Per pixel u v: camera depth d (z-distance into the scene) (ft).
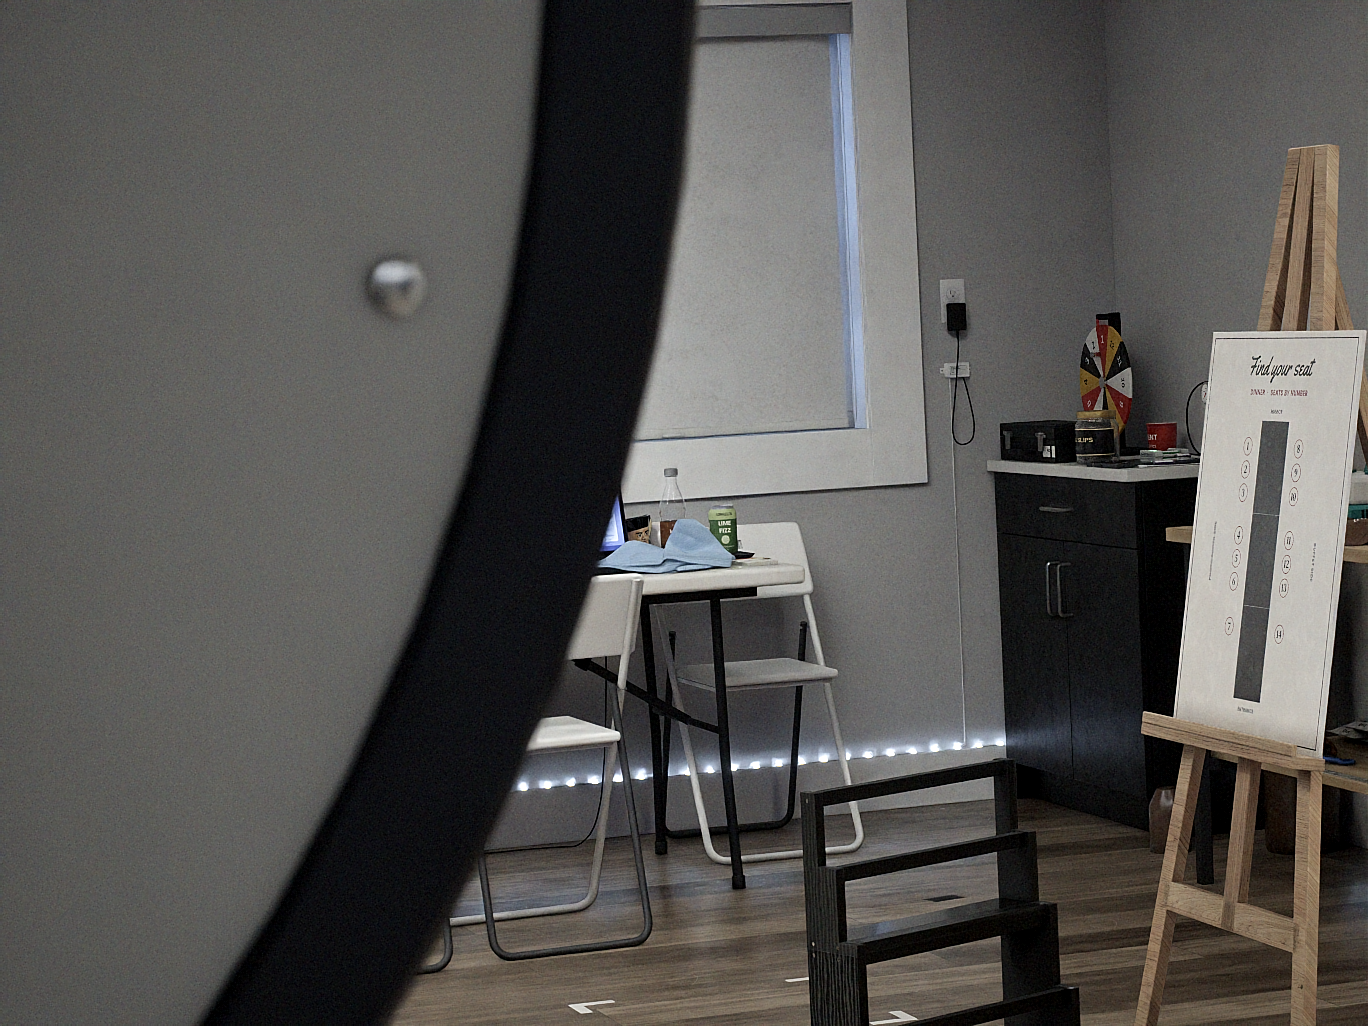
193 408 1.544
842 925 15.811
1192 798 17.228
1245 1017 20.578
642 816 28.743
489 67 1.581
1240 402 17.013
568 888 26.269
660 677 28.789
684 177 1.612
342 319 1.564
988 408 29.631
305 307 1.558
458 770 1.582
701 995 22.005
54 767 1.531
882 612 29.400
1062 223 29.777
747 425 29.021
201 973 1.556
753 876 26.404
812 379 29.218
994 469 29.382
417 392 1.577
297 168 1.555
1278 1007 20.812
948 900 24.969
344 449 1.567
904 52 29.171
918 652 29.522
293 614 1.563
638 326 1.601
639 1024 21.216
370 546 1.573
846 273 29.459
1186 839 17.264
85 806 1.536
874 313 29.187
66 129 1.521
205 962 1.557
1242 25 27.425
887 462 29.284
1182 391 28.855
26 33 1.514
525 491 1.587
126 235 1.531
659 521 28.726
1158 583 27.059
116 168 1.529
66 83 1.520
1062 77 29.717
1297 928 16.036
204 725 1.552
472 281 1.583
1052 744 28.769
